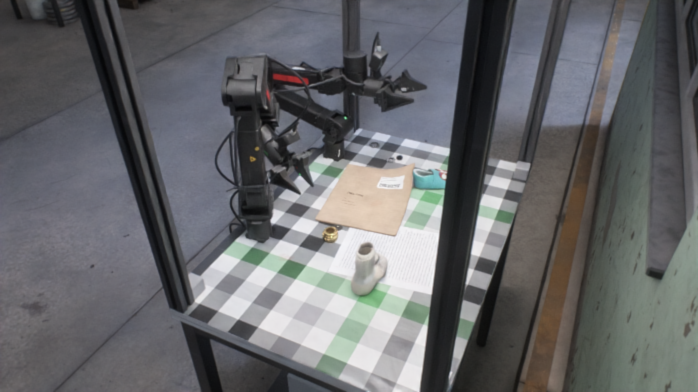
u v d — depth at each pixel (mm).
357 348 1036
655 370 767
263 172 1222
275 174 1301
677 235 948
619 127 2551
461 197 646
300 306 1126
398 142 1678
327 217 1365
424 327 1076
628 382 911
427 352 824
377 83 1384
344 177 1513
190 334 1171
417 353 1025
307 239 1302
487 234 1310
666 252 912
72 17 5169
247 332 1071
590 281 1931
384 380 977
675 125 1276
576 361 1687
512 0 500
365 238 1302
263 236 1287
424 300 1136
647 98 1771
